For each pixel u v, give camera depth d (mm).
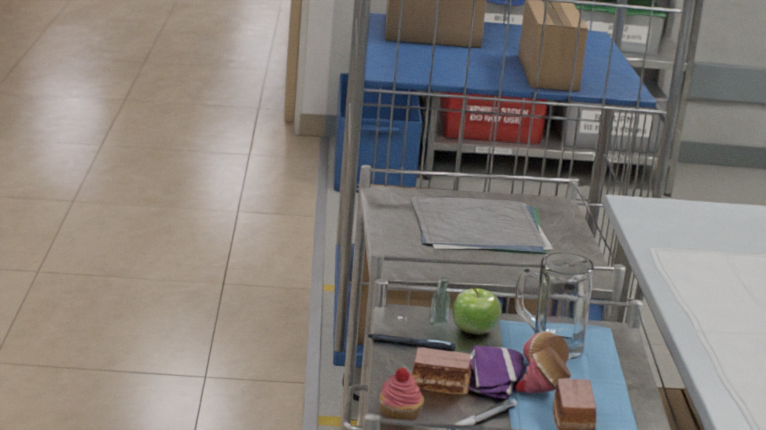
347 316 3652
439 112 5482
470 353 2060
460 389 1970
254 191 4933
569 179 2743
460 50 3504
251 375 3676
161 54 6500
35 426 3331
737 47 5456
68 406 3436
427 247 2465
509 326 2193
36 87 5873
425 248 2460
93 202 4711
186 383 3603
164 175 5007
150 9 7305
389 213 2602
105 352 3719
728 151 5637
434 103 5065
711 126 5596
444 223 2567
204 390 3578
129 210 4670
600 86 3307
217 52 6607
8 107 5592
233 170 5115
